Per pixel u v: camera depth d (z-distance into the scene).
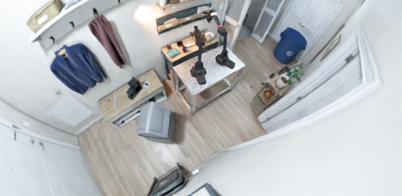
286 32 2.466
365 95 0.179
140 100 1.817
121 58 1.446
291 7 2.433
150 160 1.857
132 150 1.885
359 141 0.129
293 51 2.595
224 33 1.494
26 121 0.699
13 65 0.381
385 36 0.138
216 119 2.257
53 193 0.628
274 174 0.323
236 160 0.805
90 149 1.759
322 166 0.184
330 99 0.971
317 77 1.044
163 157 1.904
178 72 1.696
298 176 0.227
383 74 0.128
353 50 0.592
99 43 1.107
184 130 2.125
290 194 0.195
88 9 0.749
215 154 1.911
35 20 0.349
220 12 1.908
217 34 2.358
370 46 0.245
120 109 1.685
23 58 0.466
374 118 0.116
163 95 2.300
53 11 0.438
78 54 0.948
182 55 1.762
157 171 1.797
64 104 1.210
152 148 1.944
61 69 0.887
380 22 0.183
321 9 1.826
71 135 1.643
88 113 1.684
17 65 0.428
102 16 0.845
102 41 1.058
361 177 0.078
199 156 1.968
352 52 0.612
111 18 0.999
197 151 1.999
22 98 0.613
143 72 1.958
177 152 1.962
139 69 1.850
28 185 0.351
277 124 1.896
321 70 0.971
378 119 0.103
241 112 2.354
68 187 0.926
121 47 1.355
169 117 1.527
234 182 0.486
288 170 0.284
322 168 0.180
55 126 1.270
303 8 2.191
